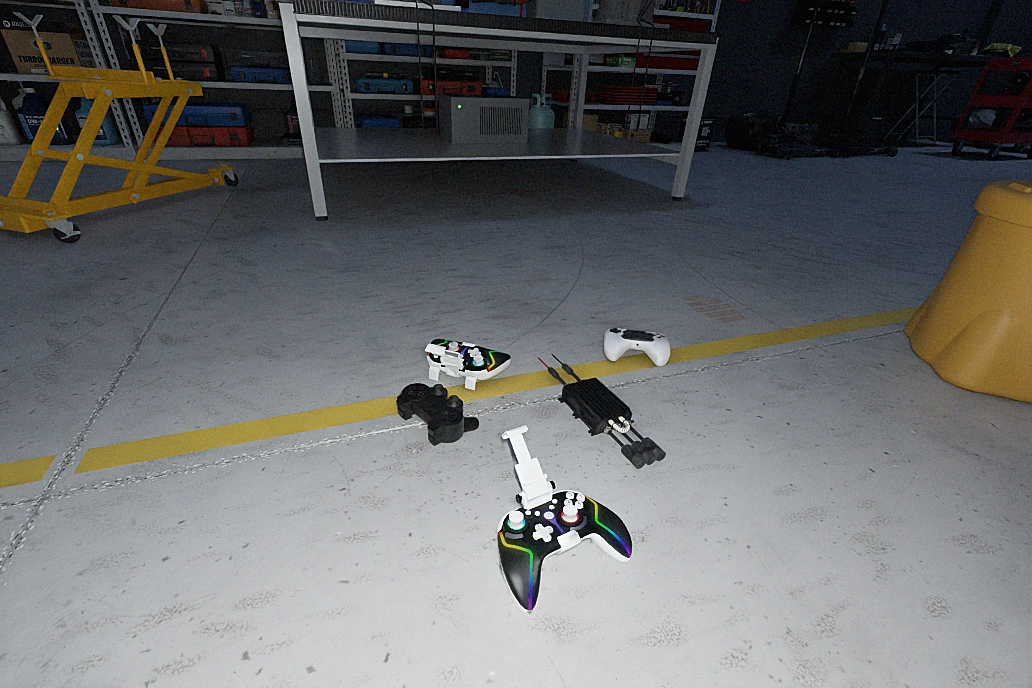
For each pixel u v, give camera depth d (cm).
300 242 173.1
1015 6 557.6
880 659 54.5
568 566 63.1
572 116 380.1
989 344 98.7
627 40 205.6
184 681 50.0
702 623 57.2
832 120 547.1
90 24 259.2
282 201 223.1
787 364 110.7
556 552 60.5
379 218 204.5
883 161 418.7
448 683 50.6
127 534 64.9
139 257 154.0
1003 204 94.8
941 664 54.3
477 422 85.0
